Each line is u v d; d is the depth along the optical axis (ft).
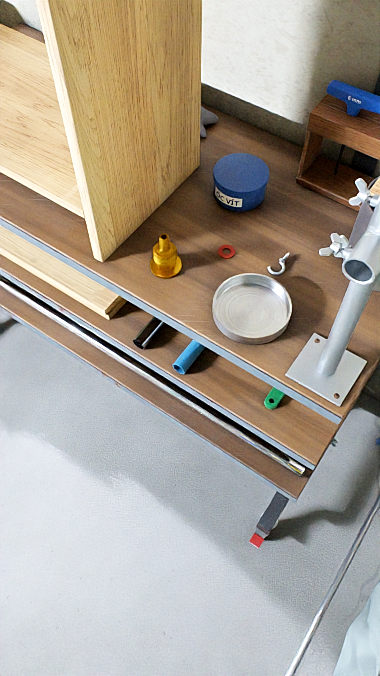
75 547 4.084
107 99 2.215
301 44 2.828
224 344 2.558
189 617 3.843
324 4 2.624
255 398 3.067
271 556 4.044
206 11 3.013
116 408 4.655
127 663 3.707
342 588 3.934
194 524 4.163
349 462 4.405
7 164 2.707
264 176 2.904
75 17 1.875
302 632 3.795
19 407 4.665
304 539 4.104
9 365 4.874
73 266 2.864
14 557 4.052
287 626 3.813
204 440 3.592
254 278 2.697
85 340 3.913
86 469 4.385
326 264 2.798
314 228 2.923
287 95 3.083
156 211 2.992
